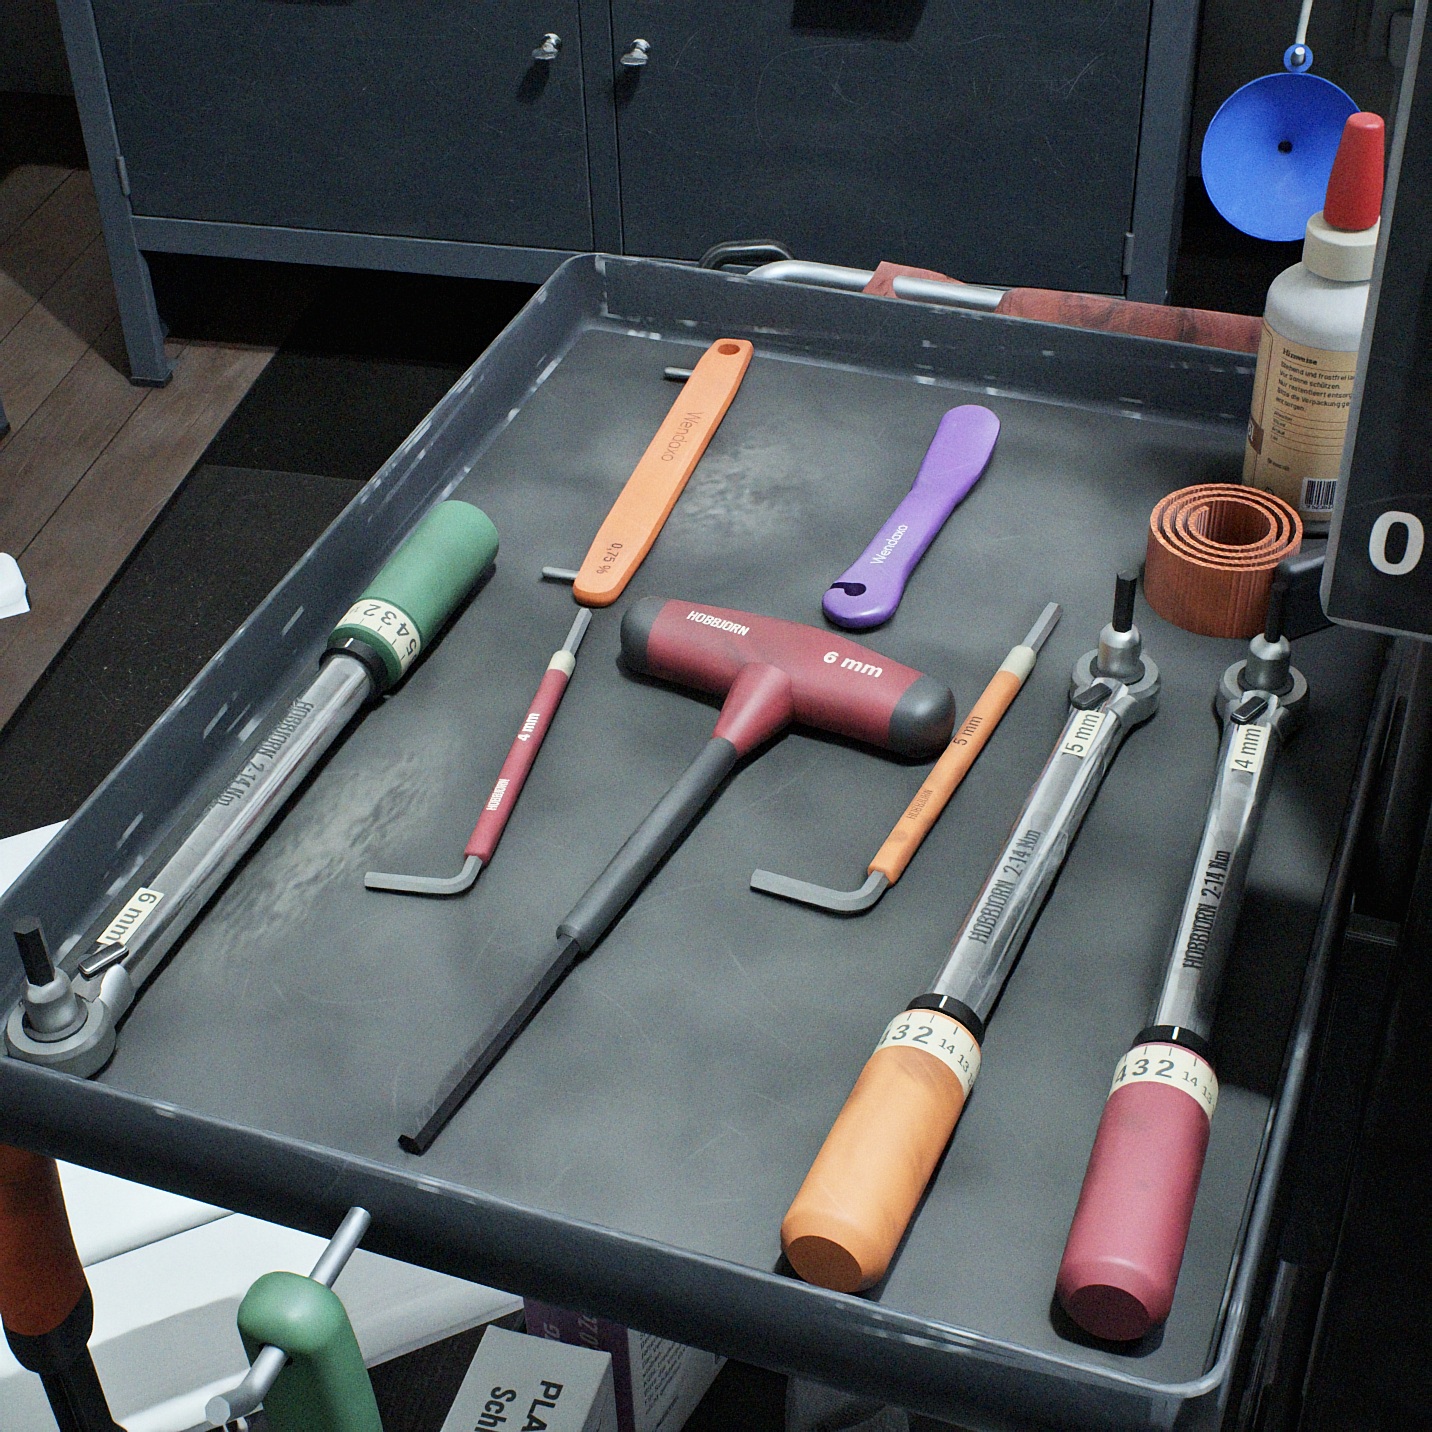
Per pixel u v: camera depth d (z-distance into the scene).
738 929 0.624
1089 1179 0.530
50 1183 0.700
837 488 0.790
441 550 0.724
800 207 2.471
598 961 0.616
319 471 2.642
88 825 0.627
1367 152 0.693
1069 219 2.414
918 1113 0.541
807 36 2.354
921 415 0.826
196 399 2.773
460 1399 0.765
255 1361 0.504
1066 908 0.627
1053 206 2.409
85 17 2.514
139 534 2.552
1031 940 0.618
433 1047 0.593
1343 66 2.971
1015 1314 0.525
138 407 2.762
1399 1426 0.681
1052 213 2.414
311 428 2.715
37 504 2.603
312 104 2.522
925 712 0.664
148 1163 0.556
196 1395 1.141
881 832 0.653
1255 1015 0.595
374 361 2.832
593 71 2.426
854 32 2.341
